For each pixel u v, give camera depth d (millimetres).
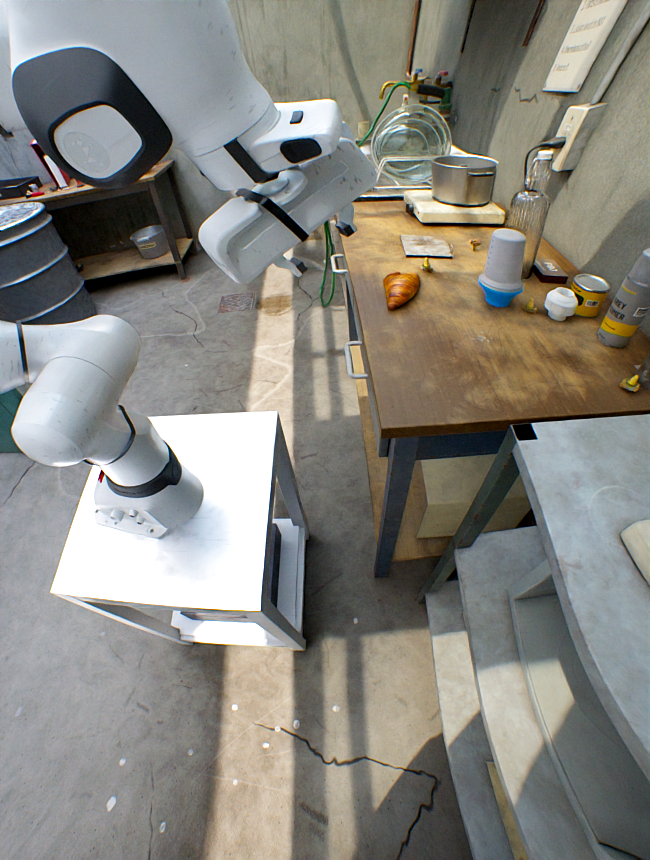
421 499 1275
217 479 784
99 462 555
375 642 1150
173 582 647
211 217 372
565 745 525
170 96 239
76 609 1283
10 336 444
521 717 563
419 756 920
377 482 1335
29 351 468
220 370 2072
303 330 2232
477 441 733
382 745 944
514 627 656
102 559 683
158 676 1118
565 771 511
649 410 585
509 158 1152
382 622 1192
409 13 1934
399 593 1252
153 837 888
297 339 2182
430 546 1164
